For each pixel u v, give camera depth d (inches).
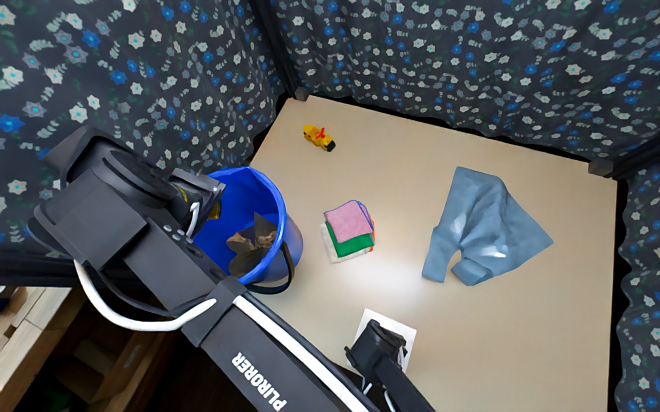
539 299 25.54
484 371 23.86
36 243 16.55
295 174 33.70
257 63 32.00
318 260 29.25
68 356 49.37
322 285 28.20
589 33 19.91
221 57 25.87
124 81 18.72
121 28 17.97
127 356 45.52
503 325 25.04
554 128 28.86
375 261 28.55
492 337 24.78
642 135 25.06
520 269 26.72
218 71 26.67
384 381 16.20
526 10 20.07
